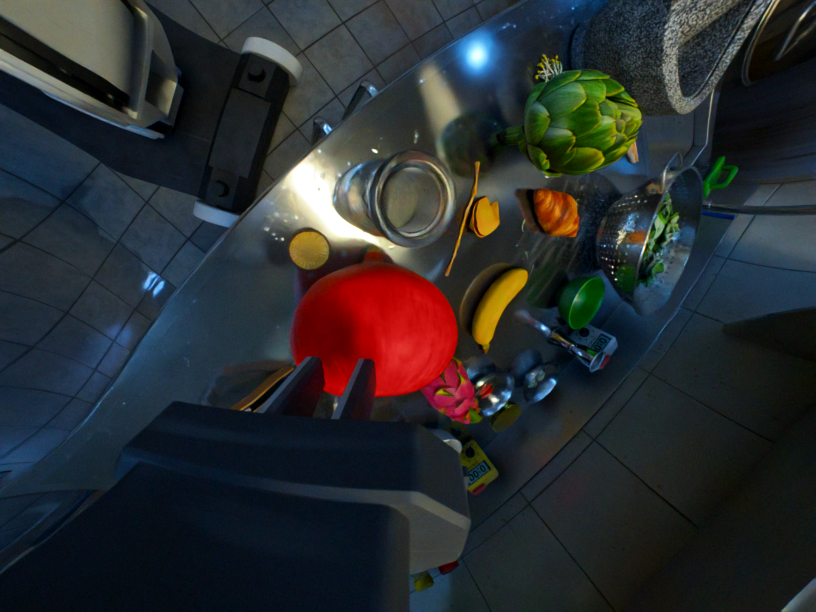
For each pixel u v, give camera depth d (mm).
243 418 71
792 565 161
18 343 676
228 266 226
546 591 348
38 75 215
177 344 229
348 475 57
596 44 237
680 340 476
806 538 168
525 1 229
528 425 561
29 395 737
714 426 353
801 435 263
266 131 675
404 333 167
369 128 231
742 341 392
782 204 476
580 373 563
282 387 106
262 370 281
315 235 240
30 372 713
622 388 501
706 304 476
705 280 505
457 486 65
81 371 777
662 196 301
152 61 343
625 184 427
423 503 54
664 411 422
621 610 282
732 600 171
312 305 179
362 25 771
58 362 734
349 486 54
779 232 448
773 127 588
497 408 475
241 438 64
